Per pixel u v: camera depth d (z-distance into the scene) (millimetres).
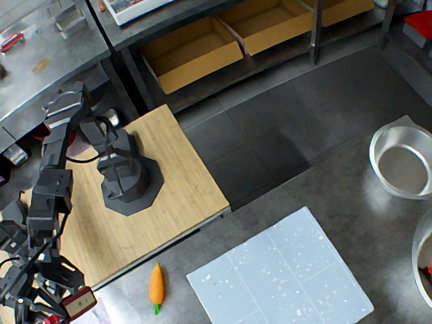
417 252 934
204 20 2052
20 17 1422
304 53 2309
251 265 960
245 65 2042
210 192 1069
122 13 1297
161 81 1890
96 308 946
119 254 1022
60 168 575
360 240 964
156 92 2021
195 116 2173
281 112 2137
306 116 2115
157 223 1047
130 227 1049
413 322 872
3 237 894
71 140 1925
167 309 936
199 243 994
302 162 2008
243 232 996
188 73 1928
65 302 665
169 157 1122
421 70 2214
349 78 2206
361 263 942
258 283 942
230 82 2003
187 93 1996
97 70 1406
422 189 1000
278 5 2239
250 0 2076
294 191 1028
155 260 986
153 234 1036
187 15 1391
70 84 1378
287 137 2071
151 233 1038
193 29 2075
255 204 1022
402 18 2429
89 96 717
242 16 2174
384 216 982
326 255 955
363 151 1058
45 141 610
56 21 1369
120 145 1092
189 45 2143
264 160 2028
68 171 567
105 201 1076
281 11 2214
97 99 2033
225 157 2053
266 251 971
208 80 2019
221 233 1000
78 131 1975
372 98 2139
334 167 1046
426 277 909
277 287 935
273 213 1009
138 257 1015
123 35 1342
